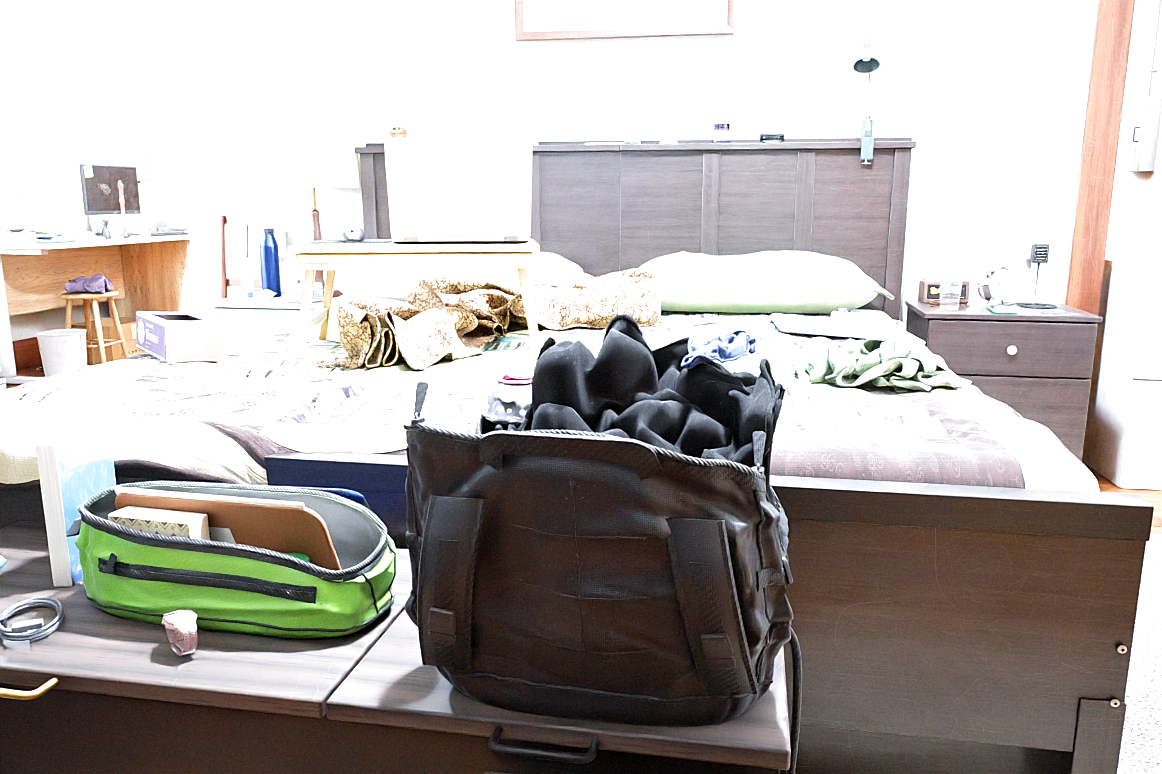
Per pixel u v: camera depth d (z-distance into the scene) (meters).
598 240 3.352
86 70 5.694
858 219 3.169
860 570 1.265
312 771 0.990
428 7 3.382
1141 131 5.260
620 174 3.289
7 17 5.081
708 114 3.276
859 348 1.851
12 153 5.133
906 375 1.688
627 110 3.326
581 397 1.033
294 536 1.114
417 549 0.917
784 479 1.283
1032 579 1.224
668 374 1.105
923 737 1.393
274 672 1.000
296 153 3.342
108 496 1.183
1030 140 3.100
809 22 3.153
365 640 1.072
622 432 0.969
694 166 3.235
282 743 0.990
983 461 1.280
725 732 0.888
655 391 1.084
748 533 0.824
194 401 1.630
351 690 0.963
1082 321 2.786
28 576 1.254
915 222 3.221
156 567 1.089
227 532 1.139
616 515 0.811
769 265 2.821
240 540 1.143
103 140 5.866
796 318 2.559
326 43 3.481
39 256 5.143
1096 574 1.207
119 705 1.021
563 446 0.773
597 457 0.774
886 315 3.056
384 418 1.514
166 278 5.782
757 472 0.804
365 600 1.072
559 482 0.811
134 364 1.858
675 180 3.257
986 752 1.379
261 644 1.063
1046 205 3.132
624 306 2.516
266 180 3.390
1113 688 1.233
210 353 1.998
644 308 2.565
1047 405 2.847
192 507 1.126
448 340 2.093
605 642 0.857
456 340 2.100
